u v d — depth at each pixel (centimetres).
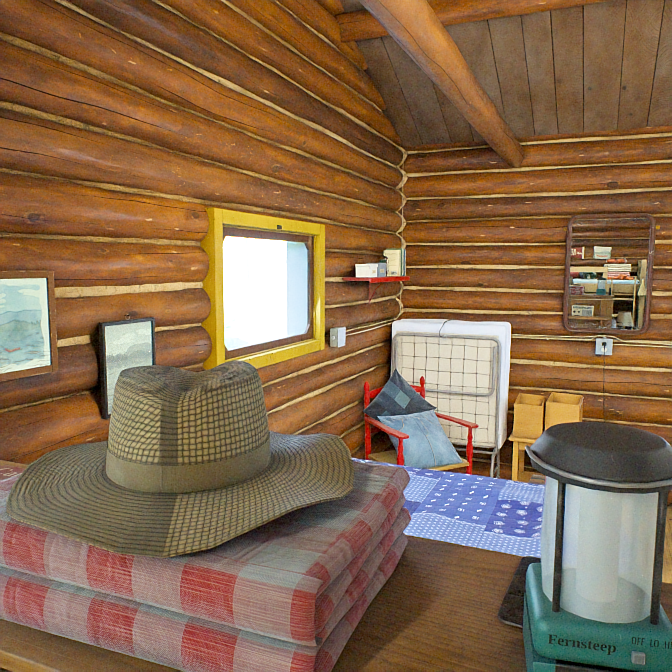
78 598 55.3
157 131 209.6
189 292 231.8
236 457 61.1
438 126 428.9
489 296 444.9
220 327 243.6
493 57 359.3
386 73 387.4
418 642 56.6
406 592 65.3
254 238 271.9
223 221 242.0
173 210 218.1
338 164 358.1
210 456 59.3
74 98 175.4
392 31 184.8
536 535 205.6
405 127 436.3
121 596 53.6
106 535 51.0
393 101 411.8
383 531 65.6
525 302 434.6
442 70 223.9
